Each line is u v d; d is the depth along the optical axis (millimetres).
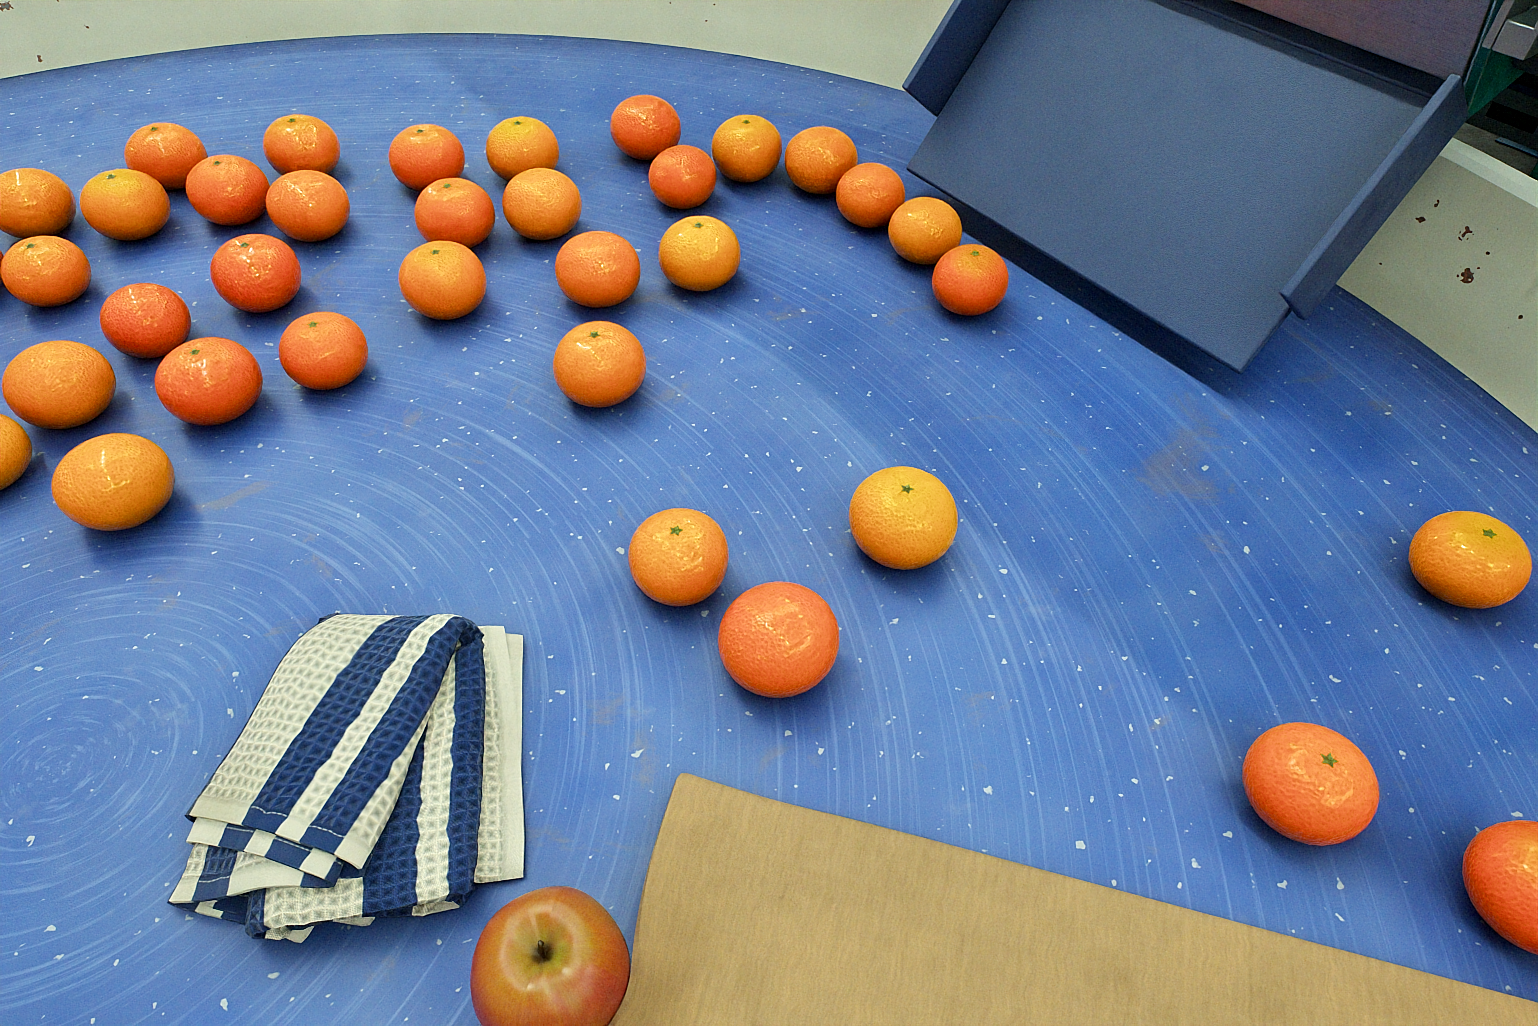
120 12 1161
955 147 910
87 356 725
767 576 646
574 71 1153
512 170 948
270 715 533
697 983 467
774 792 544
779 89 1121
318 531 673
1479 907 482
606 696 585
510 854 515
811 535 670
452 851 498
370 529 674
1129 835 527
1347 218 659
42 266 811
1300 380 778
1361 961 480
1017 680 592
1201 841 525
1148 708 579
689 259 817
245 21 1199
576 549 662
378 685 537
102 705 582
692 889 491
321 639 560
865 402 761
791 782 548
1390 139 694
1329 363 792
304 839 478
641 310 841
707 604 631
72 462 640
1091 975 476
